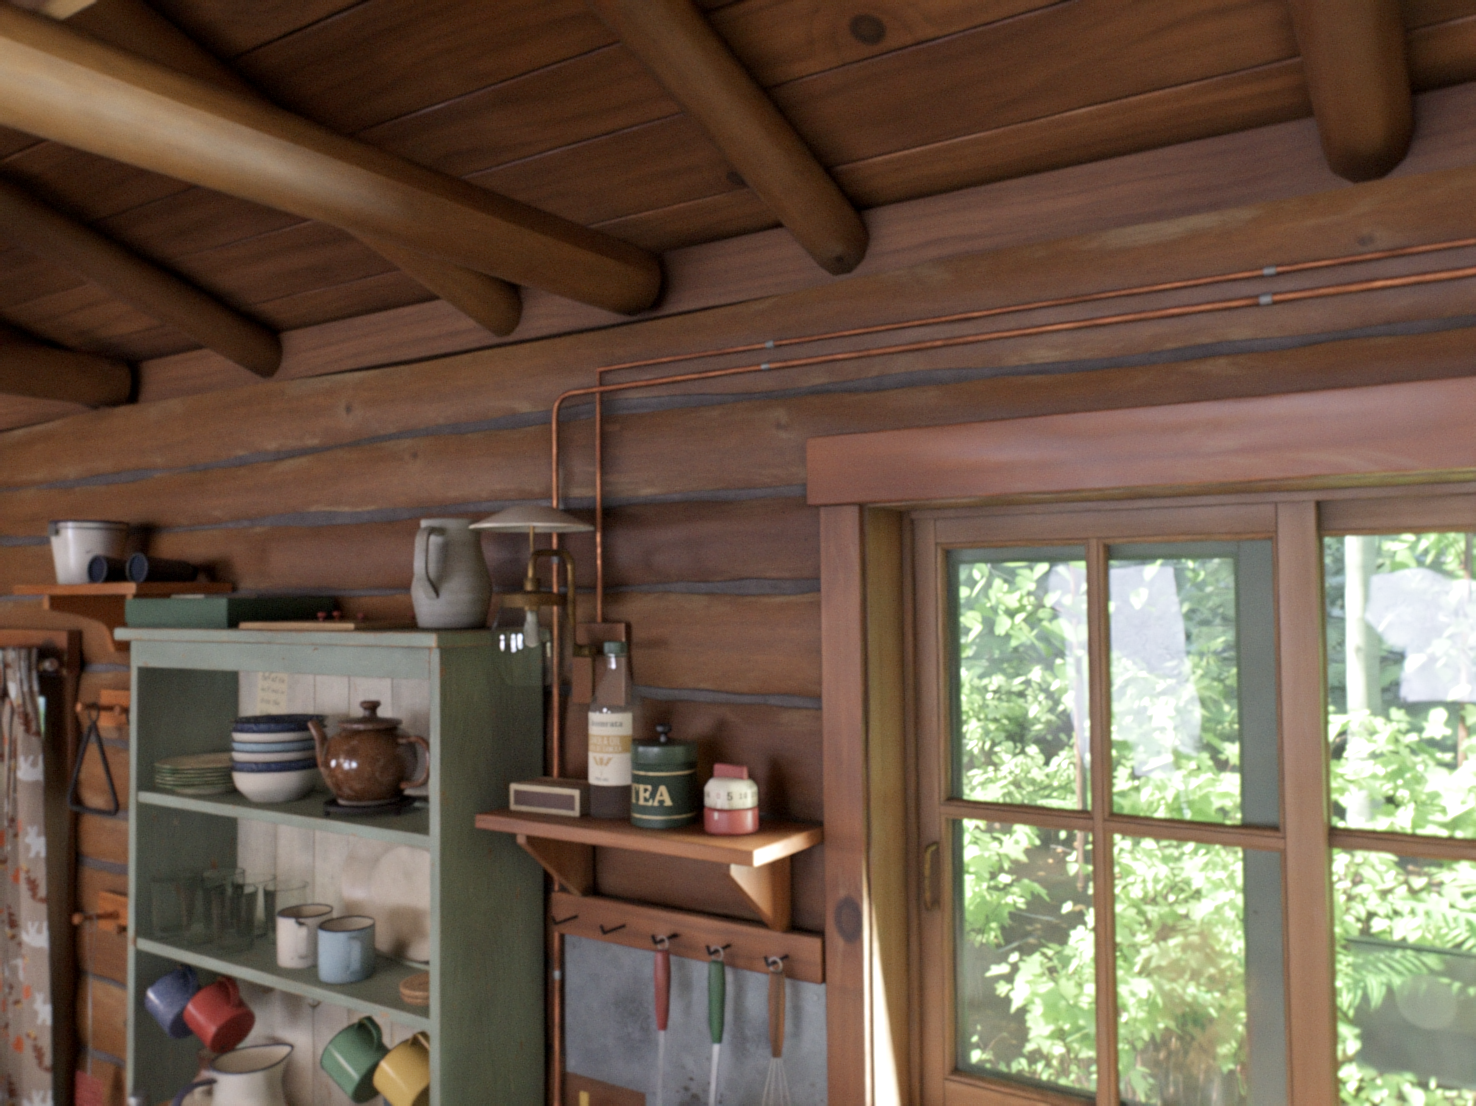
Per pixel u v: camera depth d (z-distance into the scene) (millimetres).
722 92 1318
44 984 2430
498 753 1690
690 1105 1603
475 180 1700
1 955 2466
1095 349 1343
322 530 2096
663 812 1495
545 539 1794
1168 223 1307
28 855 2434
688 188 1631
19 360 2348
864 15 1272
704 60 1280
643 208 1696
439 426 1939
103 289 2051
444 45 1435
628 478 1708
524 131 1570
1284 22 1187
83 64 1040
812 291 1556
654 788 1497
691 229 1727
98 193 1921
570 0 1327
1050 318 1364
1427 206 1161
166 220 1967
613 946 1684
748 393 1610
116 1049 2424
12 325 2522
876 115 1423
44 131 1054
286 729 1864
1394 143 1211
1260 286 1241
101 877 2468
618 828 1498
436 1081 1583
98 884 2468
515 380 1836
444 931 1595
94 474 2538
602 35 1372
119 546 2321
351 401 2050
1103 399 1329
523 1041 1715
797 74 1377
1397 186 1183
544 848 1628
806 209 1489
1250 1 1170
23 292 2346
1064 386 1358
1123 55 1265
